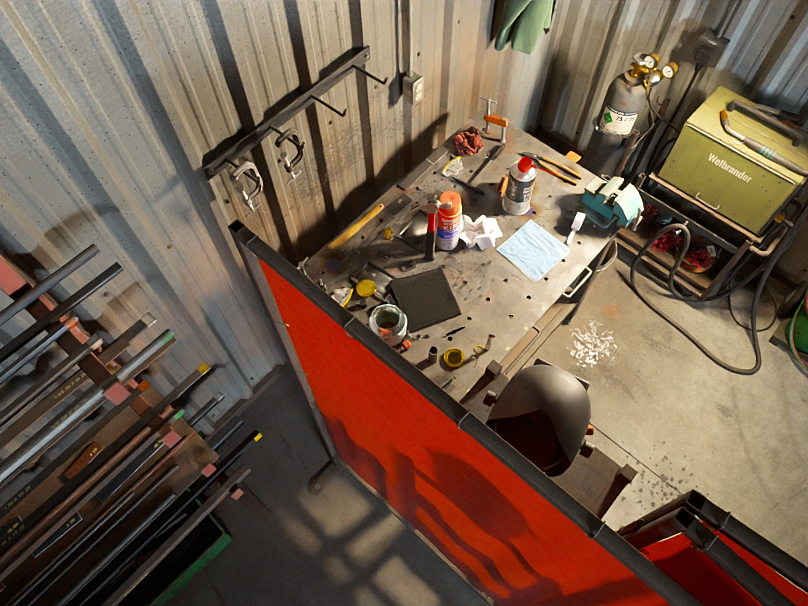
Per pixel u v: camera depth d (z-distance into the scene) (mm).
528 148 2497
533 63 3094
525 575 1542
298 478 2771
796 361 3020
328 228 2573
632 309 3162
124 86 1451
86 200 1564
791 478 2755
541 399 1269
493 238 2247
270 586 2562
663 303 3177
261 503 2716
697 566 1009
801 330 2910
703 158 2563
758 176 2444
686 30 2700
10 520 1864
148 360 1736
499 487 1159
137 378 2182
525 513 1175
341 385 1515
